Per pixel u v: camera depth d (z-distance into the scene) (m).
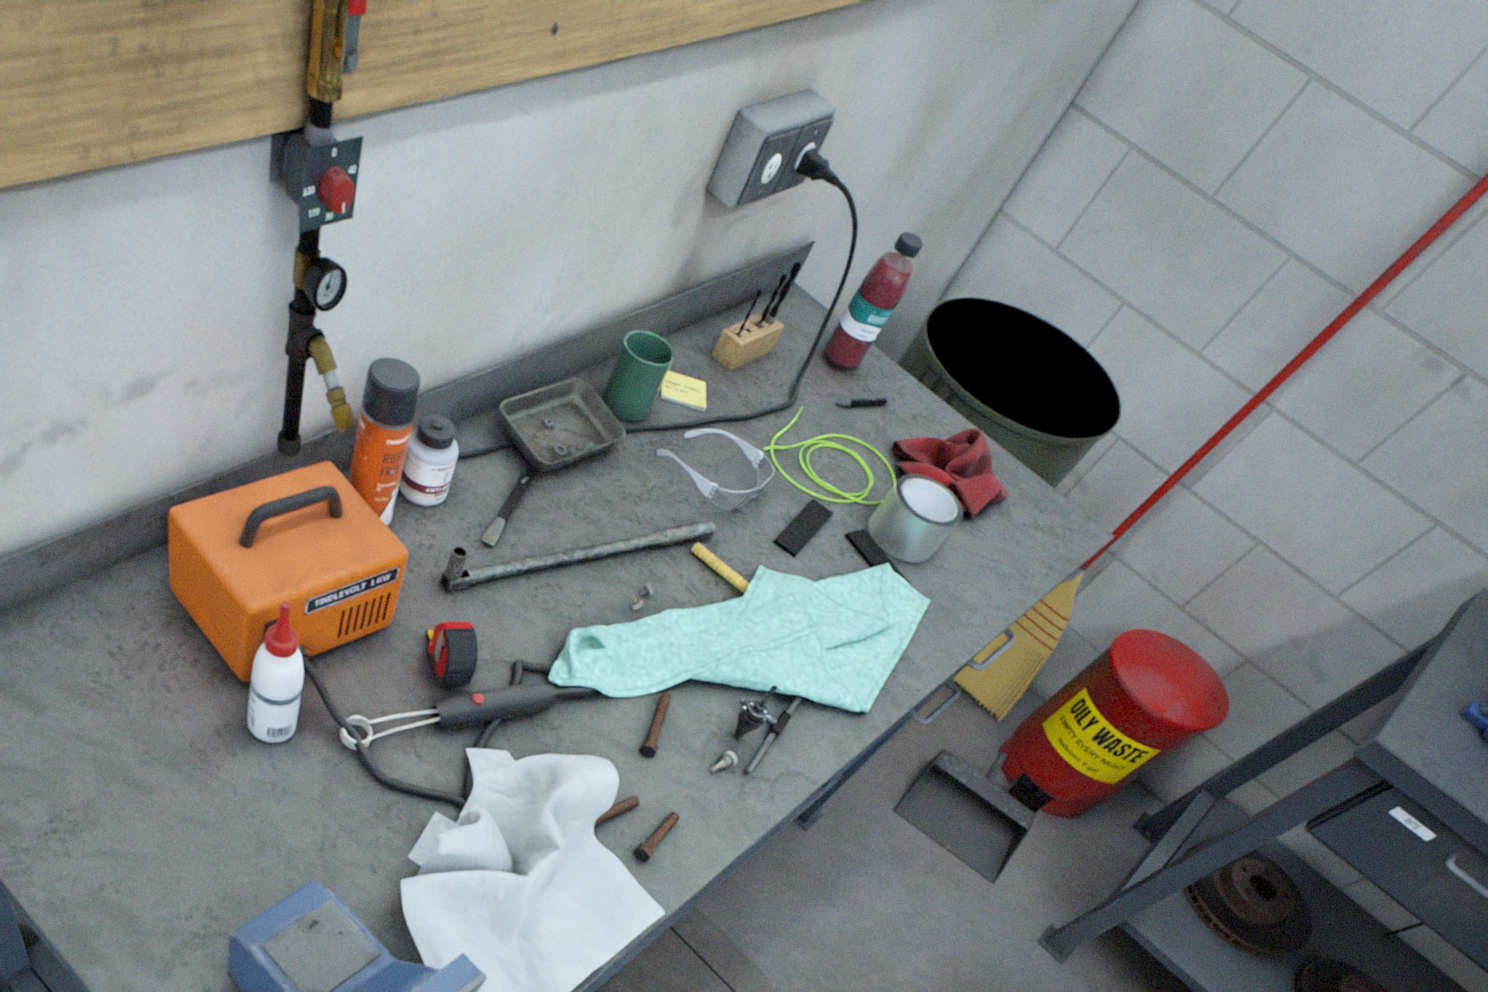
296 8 0.843
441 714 1.159
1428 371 2.014
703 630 1.343
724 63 1.296
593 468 1.474
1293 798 1.906
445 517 1.354
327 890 0.910
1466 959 2.496
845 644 1.416
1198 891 2.337
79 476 1.072
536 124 1.148
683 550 1.435
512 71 1.045
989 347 2.383
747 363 1.696
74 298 0.916
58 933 0.966
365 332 1.207
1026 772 2.632
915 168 1.890
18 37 0.723
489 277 1.287
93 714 1.086
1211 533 2.386
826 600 1.435
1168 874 2.146
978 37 1.696
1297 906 2.389
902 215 2.003
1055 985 2.398
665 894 1.151
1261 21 1.930
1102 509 2.515
